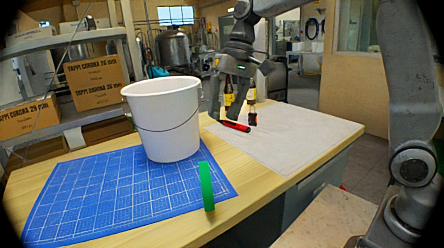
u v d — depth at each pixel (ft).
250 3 1.214
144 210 1.691
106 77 3.163
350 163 6.381
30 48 2.187
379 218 1.151
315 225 1.945
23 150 3.021
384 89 7.104
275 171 2.058
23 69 10.796
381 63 6.931
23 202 1.791
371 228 1.102
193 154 2.475
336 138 2.559
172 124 2.136
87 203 1.789
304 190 2.405
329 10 7.925
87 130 3.271
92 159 2.531
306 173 2.112
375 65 7.134
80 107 3.106
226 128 3.107
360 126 2.805
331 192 2.335
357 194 5.114
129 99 2.074
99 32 2.606
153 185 1.992
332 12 7.852
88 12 24.627
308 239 1.811
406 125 0.895
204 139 2.834
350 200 2.180
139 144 2.846
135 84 2.497
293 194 2.265
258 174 2.041
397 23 0.784
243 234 3.308
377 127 7.703
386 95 7.100
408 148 0.906
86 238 1.428
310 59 19.947
